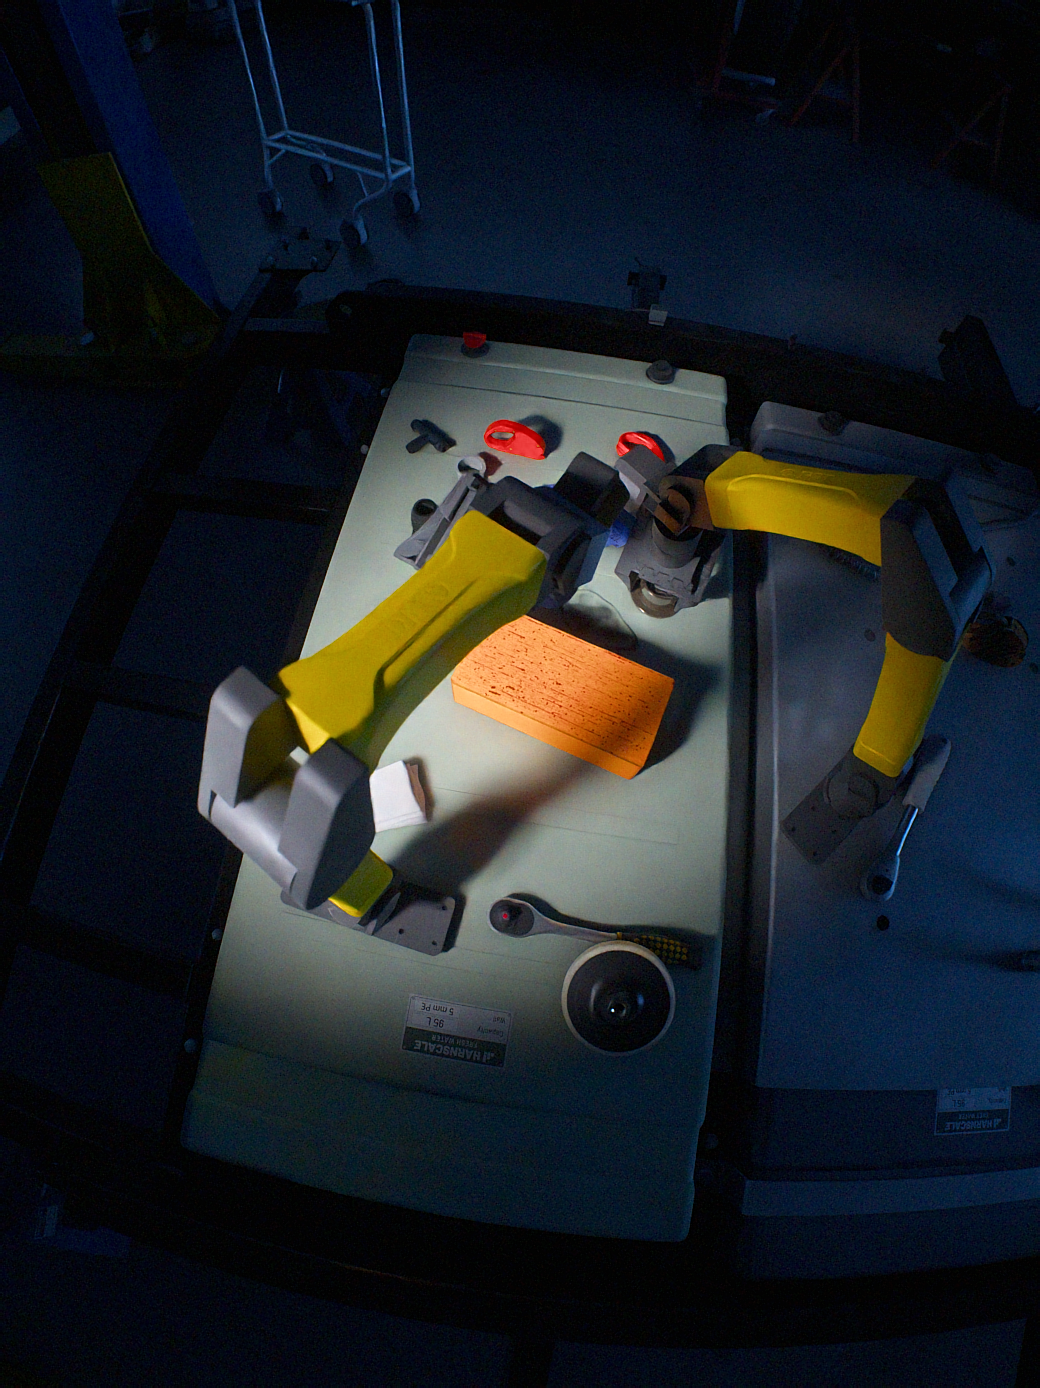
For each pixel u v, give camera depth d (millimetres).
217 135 2636
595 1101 611
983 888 694
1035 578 891
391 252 2100
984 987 644
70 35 937
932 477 419
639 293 1297
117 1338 832
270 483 1024
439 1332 886
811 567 880
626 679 739
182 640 1453
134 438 1725
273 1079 614
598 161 2441
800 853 715
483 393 1014
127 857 1242
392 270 2051
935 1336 836
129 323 1706
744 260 2131
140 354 1658
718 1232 605
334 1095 610
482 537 387
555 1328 490
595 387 1031
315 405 1613
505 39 3241
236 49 3318
